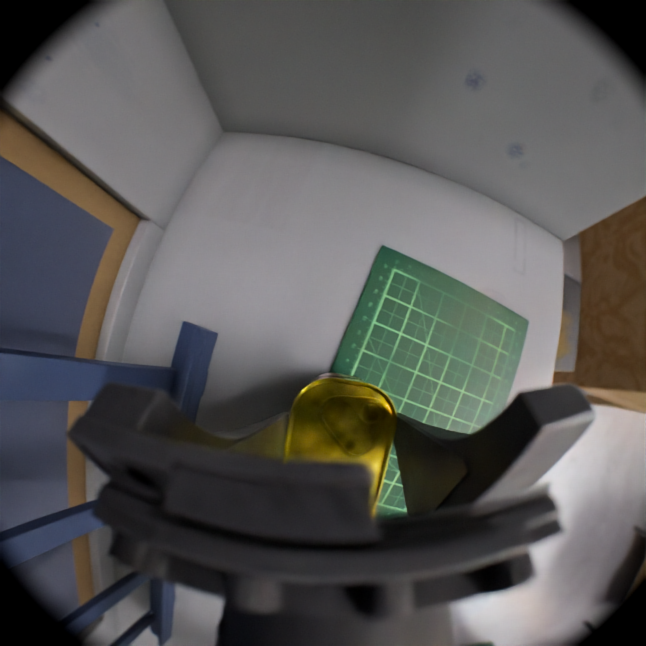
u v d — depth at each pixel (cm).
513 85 10.5
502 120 14.0
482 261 23.5
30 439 11.2
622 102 6.7
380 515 20.5
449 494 6.5
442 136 19.0
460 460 6.1
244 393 22.2
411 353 22.2
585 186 14.8
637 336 37.6
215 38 11.9
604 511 96.2
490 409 21.6
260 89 18.2
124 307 21.2
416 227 23.9
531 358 22.4
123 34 7.4
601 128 9.1
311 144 25.1
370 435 13.7
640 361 35.4
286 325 22.9
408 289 22.8
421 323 22.5
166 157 19.0
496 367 22.0
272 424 11.5
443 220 24.0
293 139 25.2
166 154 18.8
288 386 22.3
